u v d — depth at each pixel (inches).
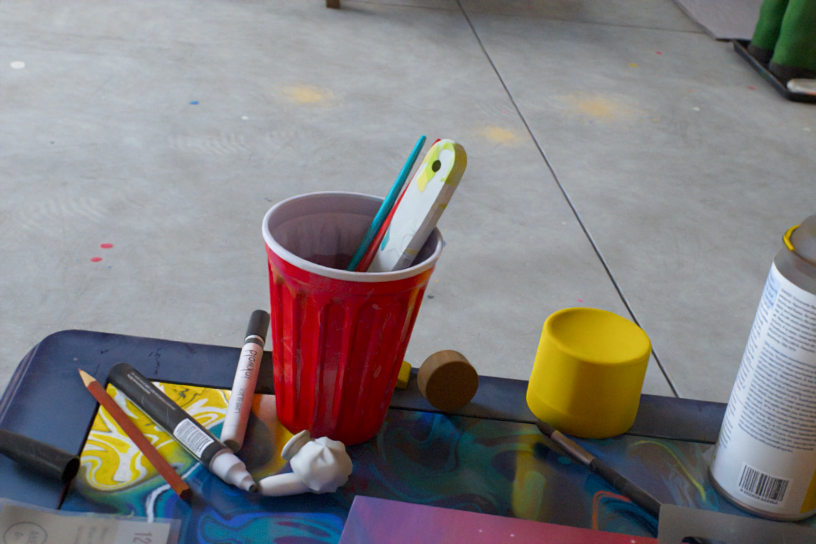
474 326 77.25
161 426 27.16
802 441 26.67
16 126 93.23
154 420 27.32
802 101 122.95
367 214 28.28
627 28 136.73
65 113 96.50
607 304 82.03
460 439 28.69
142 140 94.16
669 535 24.70
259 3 126.56
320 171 93.76
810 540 24.79
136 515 24.97
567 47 128.00
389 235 27.24
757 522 25.20
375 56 117.59
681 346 78.63
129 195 86.08
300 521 25.49
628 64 125.95
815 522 27.83
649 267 87.51
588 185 98.38
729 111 117.93
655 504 27.09
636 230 92.45
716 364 77.31
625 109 114.49
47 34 110.71
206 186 88.93
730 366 77.33
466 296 80.37
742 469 27.55
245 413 27.71
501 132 105.47
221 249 81.28
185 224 83.56
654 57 129.11
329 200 28.01
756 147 110.70
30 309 72.03
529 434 29.23
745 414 27.20
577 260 86.92
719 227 94.93
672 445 29.65
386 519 24.70
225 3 125.07
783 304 25.80
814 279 25.21
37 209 82.53
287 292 26.05
